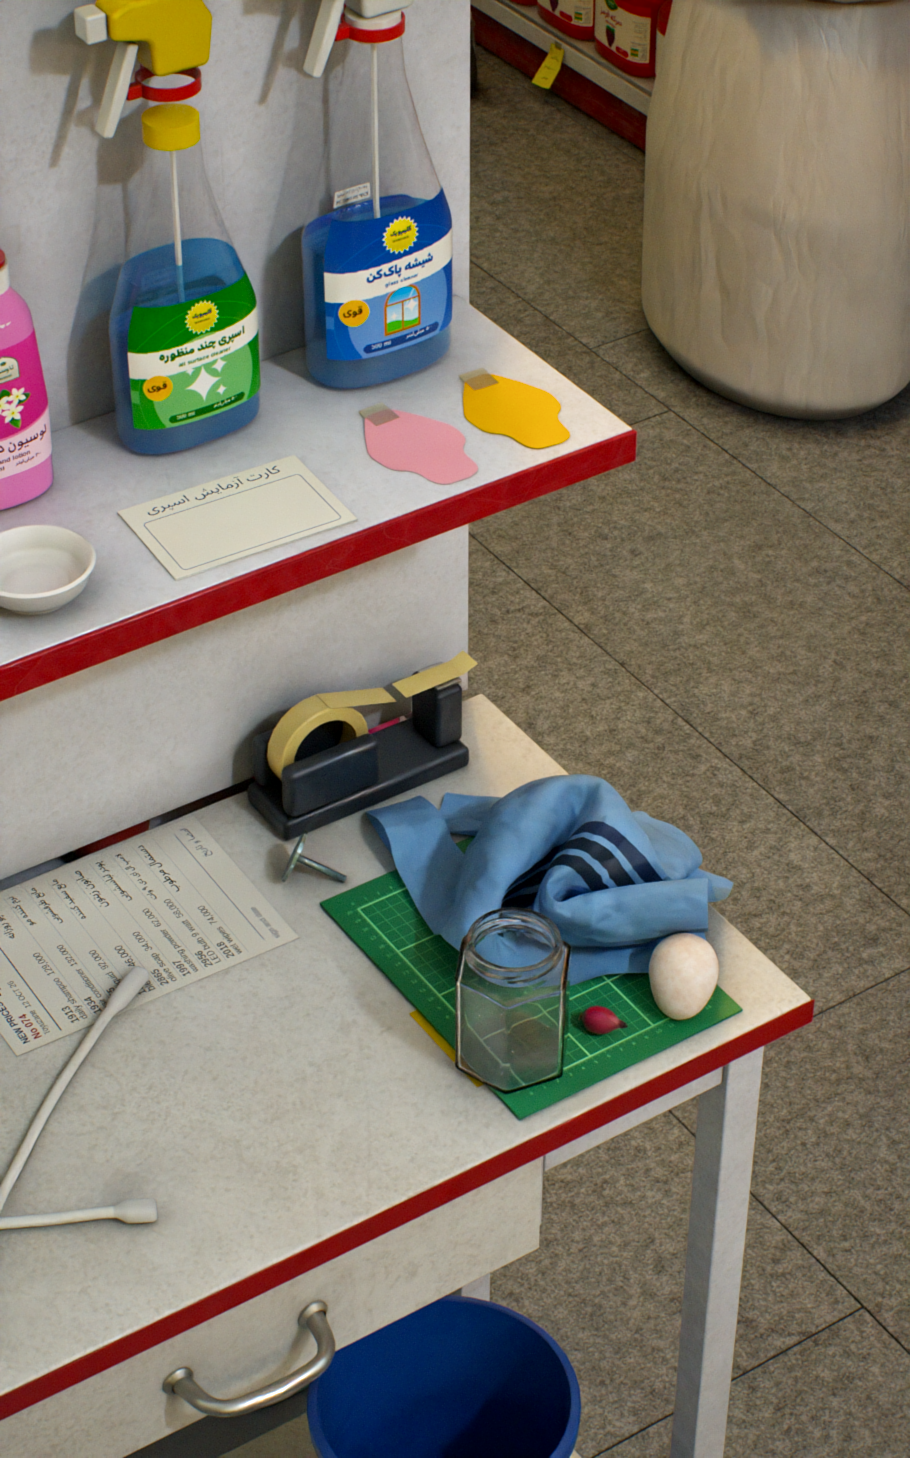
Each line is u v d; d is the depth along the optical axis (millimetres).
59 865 2105
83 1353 1665
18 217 1703
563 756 3524
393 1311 1830
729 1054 1873
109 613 1651
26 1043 1862
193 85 1648
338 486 1752
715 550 3862
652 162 4061
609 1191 2972
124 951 1930
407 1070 1845
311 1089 1832
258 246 1816
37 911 1961
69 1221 1736
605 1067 1842
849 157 3820
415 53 1805
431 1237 1810
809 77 3778
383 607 2050
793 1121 3048
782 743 3543
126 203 1742
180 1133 1802
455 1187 1780
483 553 3857
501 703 3605
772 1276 2881
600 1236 2924
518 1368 2277
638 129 4735
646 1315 2842
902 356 4039
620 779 3490
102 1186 1767
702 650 3690
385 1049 1859
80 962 1922
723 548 3866
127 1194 1761
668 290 4114
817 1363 2794
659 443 4066
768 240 3912
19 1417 1674
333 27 1696
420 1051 1858
